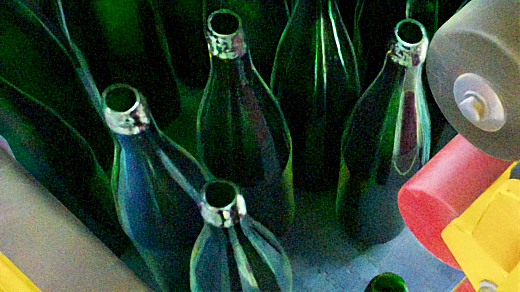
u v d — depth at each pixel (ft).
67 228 0.695
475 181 1.084
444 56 0.868
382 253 2.549
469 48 0.823
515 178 0.867
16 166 0.735
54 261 0.653
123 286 0.679
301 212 2.564
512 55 0.786
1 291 0.444
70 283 0.645
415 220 1.186
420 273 2.540
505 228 0.825
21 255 0.642
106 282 0.668
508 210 0.792
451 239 1.084
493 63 0.811
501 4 0.814
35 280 0.634
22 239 0.652
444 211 1.084
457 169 1.096
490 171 1.095
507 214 0.799
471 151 1.114
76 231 0.704
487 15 0.808
